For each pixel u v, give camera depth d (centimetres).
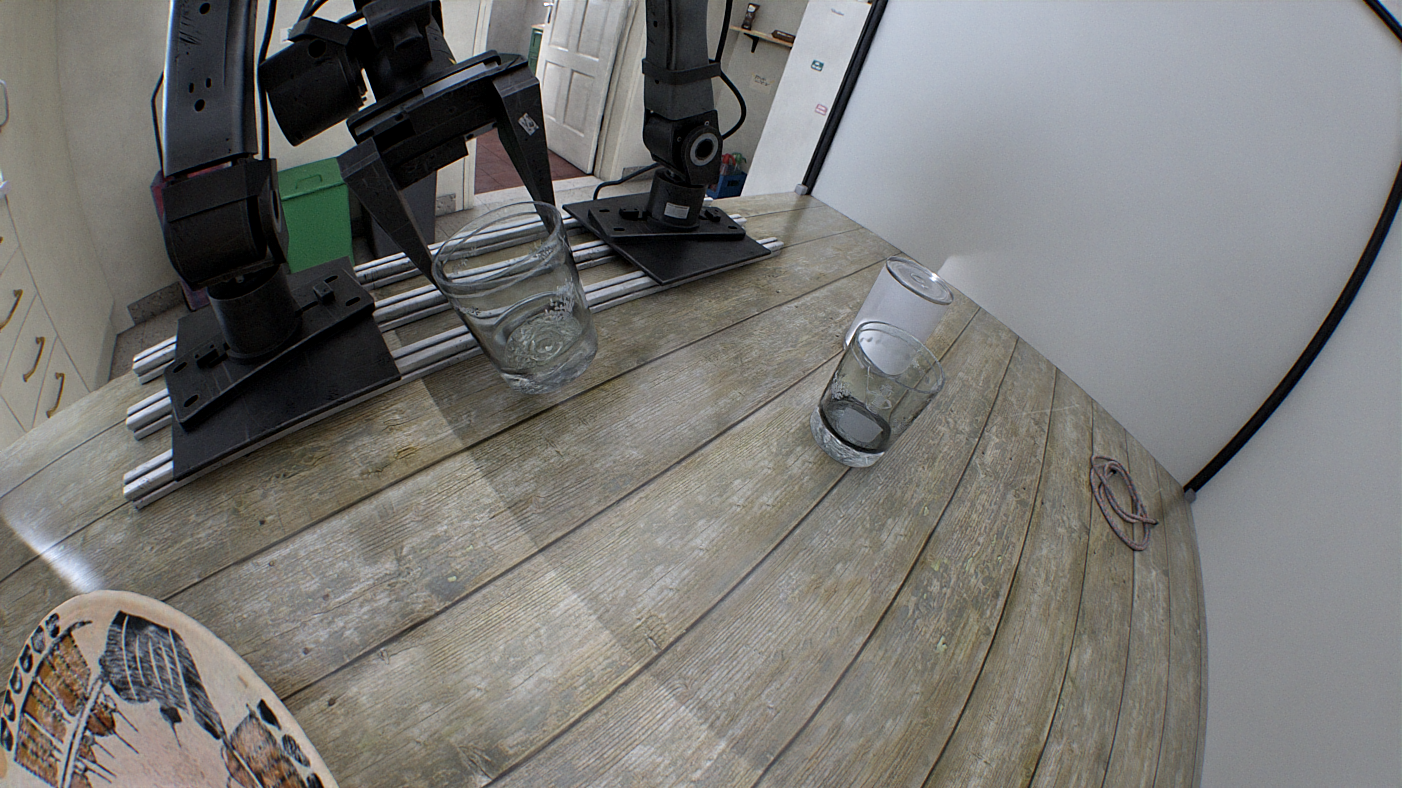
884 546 32.2
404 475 25.5
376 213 20.7
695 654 23.2
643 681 21.3
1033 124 57.2
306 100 18.9
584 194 248.9
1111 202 53.0
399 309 33.3
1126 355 58.8
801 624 26.1
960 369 55.6
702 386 39.7
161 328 93.7
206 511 17.2
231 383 20.7
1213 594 33.7
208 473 18.8
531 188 26.9
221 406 20.1
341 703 14.5
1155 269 50.9
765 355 45.4
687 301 48.6
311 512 21.1
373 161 19.3
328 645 16.4
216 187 14.4
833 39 168.2
